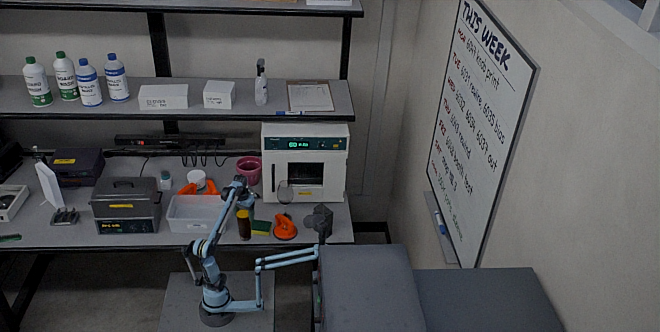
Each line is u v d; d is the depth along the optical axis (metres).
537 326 1.363
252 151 3.128
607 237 1.211
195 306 2.403
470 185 2.049
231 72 3.004
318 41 2.936
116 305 3.177
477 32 1.977
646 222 1.082
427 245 2.708
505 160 1.728
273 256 2.200
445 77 2.358
